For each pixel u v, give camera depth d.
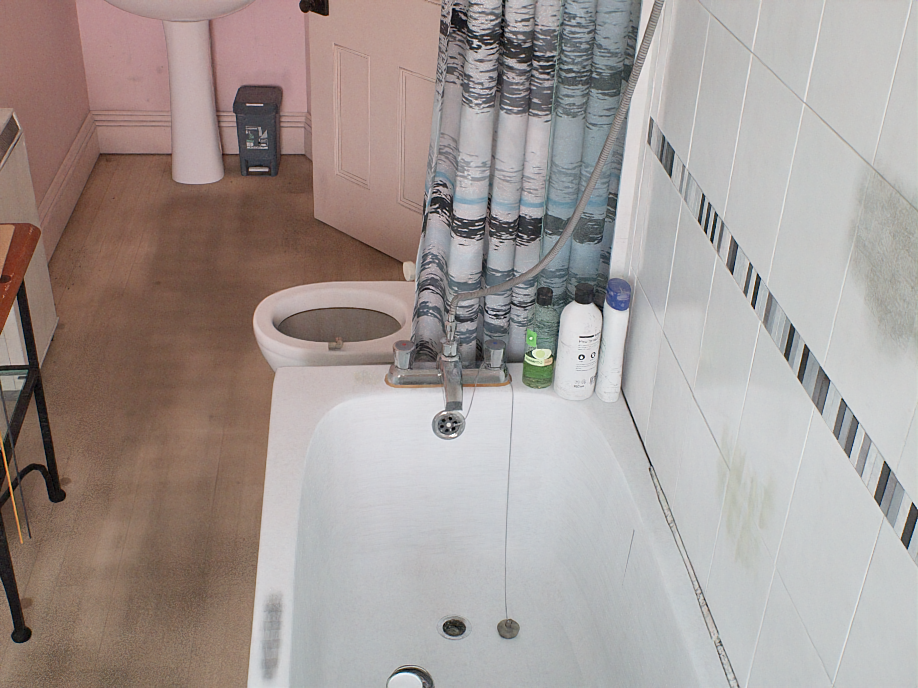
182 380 3.315
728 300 1.675
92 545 2.695
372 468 2.347
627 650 2.050
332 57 3.884
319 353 2.706
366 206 4.035
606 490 2.187
